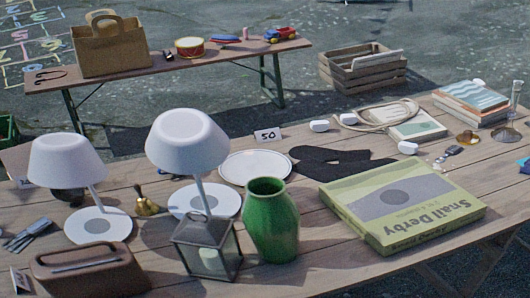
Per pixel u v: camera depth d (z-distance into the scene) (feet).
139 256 3.735
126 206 4.337
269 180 3.681
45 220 3.824
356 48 11.828
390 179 4.735
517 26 15.035
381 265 3.896
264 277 3.683
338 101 10.725
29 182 4.352
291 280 3.676
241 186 4.793
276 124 9.802
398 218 4.220
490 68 12.393
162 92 10.719
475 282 5.174
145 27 14.091
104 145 8.718
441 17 15.521
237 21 14.726
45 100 10.010
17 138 8.393
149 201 4.278
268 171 5.019
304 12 15.565
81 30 8.444
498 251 4.904
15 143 8.099
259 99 10.665
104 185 4.586
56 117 9.431
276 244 3.645
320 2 16.450
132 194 4.515
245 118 9.946
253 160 5.177
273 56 9.821
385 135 5.761
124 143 8.844
